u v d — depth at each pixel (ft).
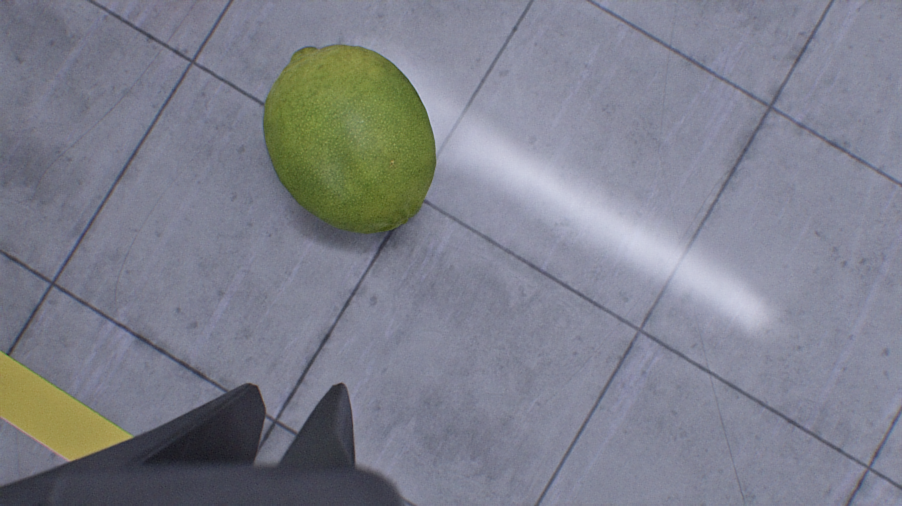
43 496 0.265
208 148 0.841
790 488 0.820
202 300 0.831
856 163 0.840
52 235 0.835
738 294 0.832
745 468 0.821
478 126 0.843
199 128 0.842
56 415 0.823
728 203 0.838
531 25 0.849
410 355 0.828
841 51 0.848
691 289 0.832
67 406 0.824
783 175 0.840
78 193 0.838
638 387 0.826
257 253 0.834
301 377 0.827
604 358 0.828
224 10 0.850
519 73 0.846
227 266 0.833
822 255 0.835
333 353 0.828
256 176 0.839
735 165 0.840
